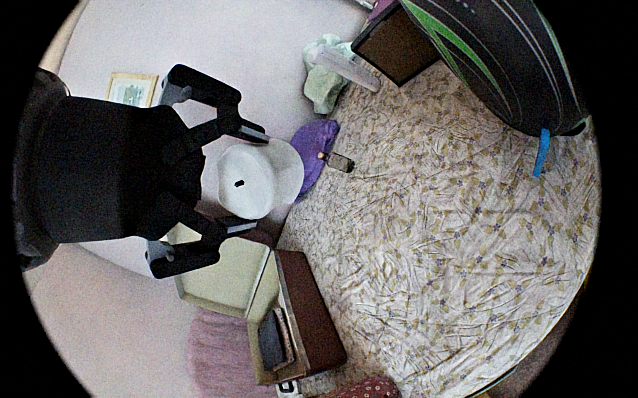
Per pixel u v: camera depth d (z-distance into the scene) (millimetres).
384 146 350
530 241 67
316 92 566
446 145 211
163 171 75
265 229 885
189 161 90
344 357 254
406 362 152
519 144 91
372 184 366
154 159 69
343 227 425
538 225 59
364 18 533
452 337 115
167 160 70
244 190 147
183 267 92
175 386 263
